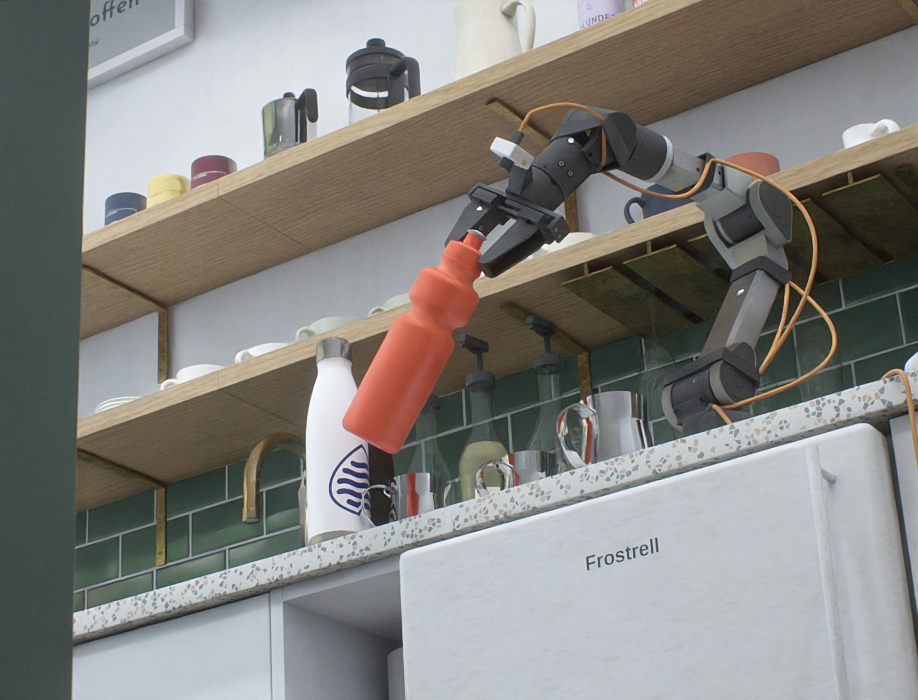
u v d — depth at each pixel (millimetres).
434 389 3059
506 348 2941
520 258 2304
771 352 2329
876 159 2501
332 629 2402
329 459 2394
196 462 3273
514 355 2964
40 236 1020
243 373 3000
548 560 2099
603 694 2010
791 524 1952
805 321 2760
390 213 3231
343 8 3488
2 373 969
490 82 2907
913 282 2682
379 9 3437
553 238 2313
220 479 3282
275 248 3318
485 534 2156
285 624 2330
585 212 3046
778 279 2460
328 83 3449
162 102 3679
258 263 3362
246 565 2360
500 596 2118
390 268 3232
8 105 1027
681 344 2861
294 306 3325
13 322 986
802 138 2867
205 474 3304
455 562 2166
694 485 2029
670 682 1972
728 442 2046
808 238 2636
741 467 2004
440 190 3173
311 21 3523
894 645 1853
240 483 3254
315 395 2446
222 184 3157
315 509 2379
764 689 1912
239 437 3189
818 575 1918
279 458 3224
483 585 2135
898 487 1972
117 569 3350
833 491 1938
